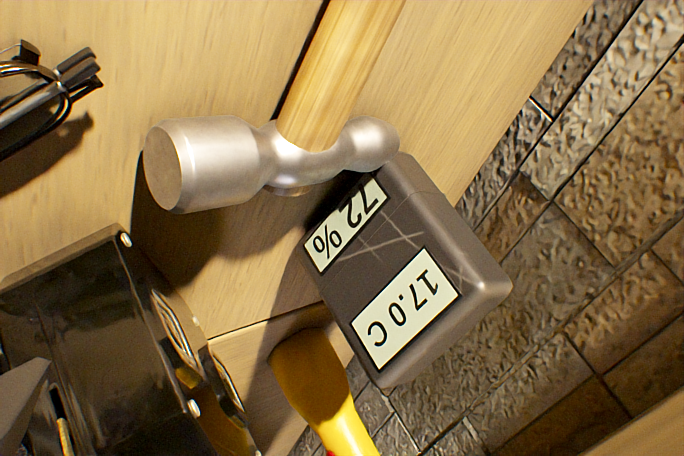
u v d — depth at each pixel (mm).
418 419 480
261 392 448
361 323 266
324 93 191
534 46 277
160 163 185
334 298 278
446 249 241
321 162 213
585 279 331
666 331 297
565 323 348
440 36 235
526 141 342
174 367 177
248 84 200
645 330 307
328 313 398
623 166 298
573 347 345
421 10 217
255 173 191
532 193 347
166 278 264
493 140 329
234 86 198
